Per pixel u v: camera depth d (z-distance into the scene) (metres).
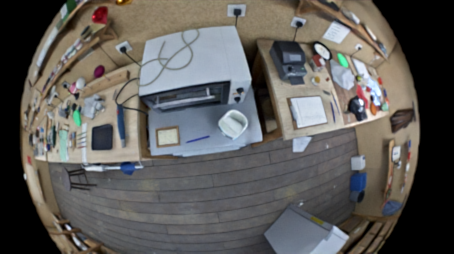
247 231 1.410
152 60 0.581
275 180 1.515
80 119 0.707
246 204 1.472
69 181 0.909
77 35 0.312
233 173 1.532
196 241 1.382
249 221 1.433
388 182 0.540
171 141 0.775
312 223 0.876
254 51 0.928
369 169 1.208
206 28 0.620
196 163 1.550
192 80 0.566
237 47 0.596
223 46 0.596
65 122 0.744
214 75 0.569
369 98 0.748
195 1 0.473
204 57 0.585
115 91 0.775
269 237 1.233
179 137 0.784
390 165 0.578
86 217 1.332
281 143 1.587
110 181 1.490
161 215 1.437
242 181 1.517
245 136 0.791
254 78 1.179
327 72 0.765
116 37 0.525
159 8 0.462
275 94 0.731
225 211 1.458
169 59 0.578
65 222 0.950
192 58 0.585
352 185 1.407
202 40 0.604
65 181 0.902
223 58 0.585
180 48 0.596
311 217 0.951
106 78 0.706
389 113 0.730
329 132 1.608
